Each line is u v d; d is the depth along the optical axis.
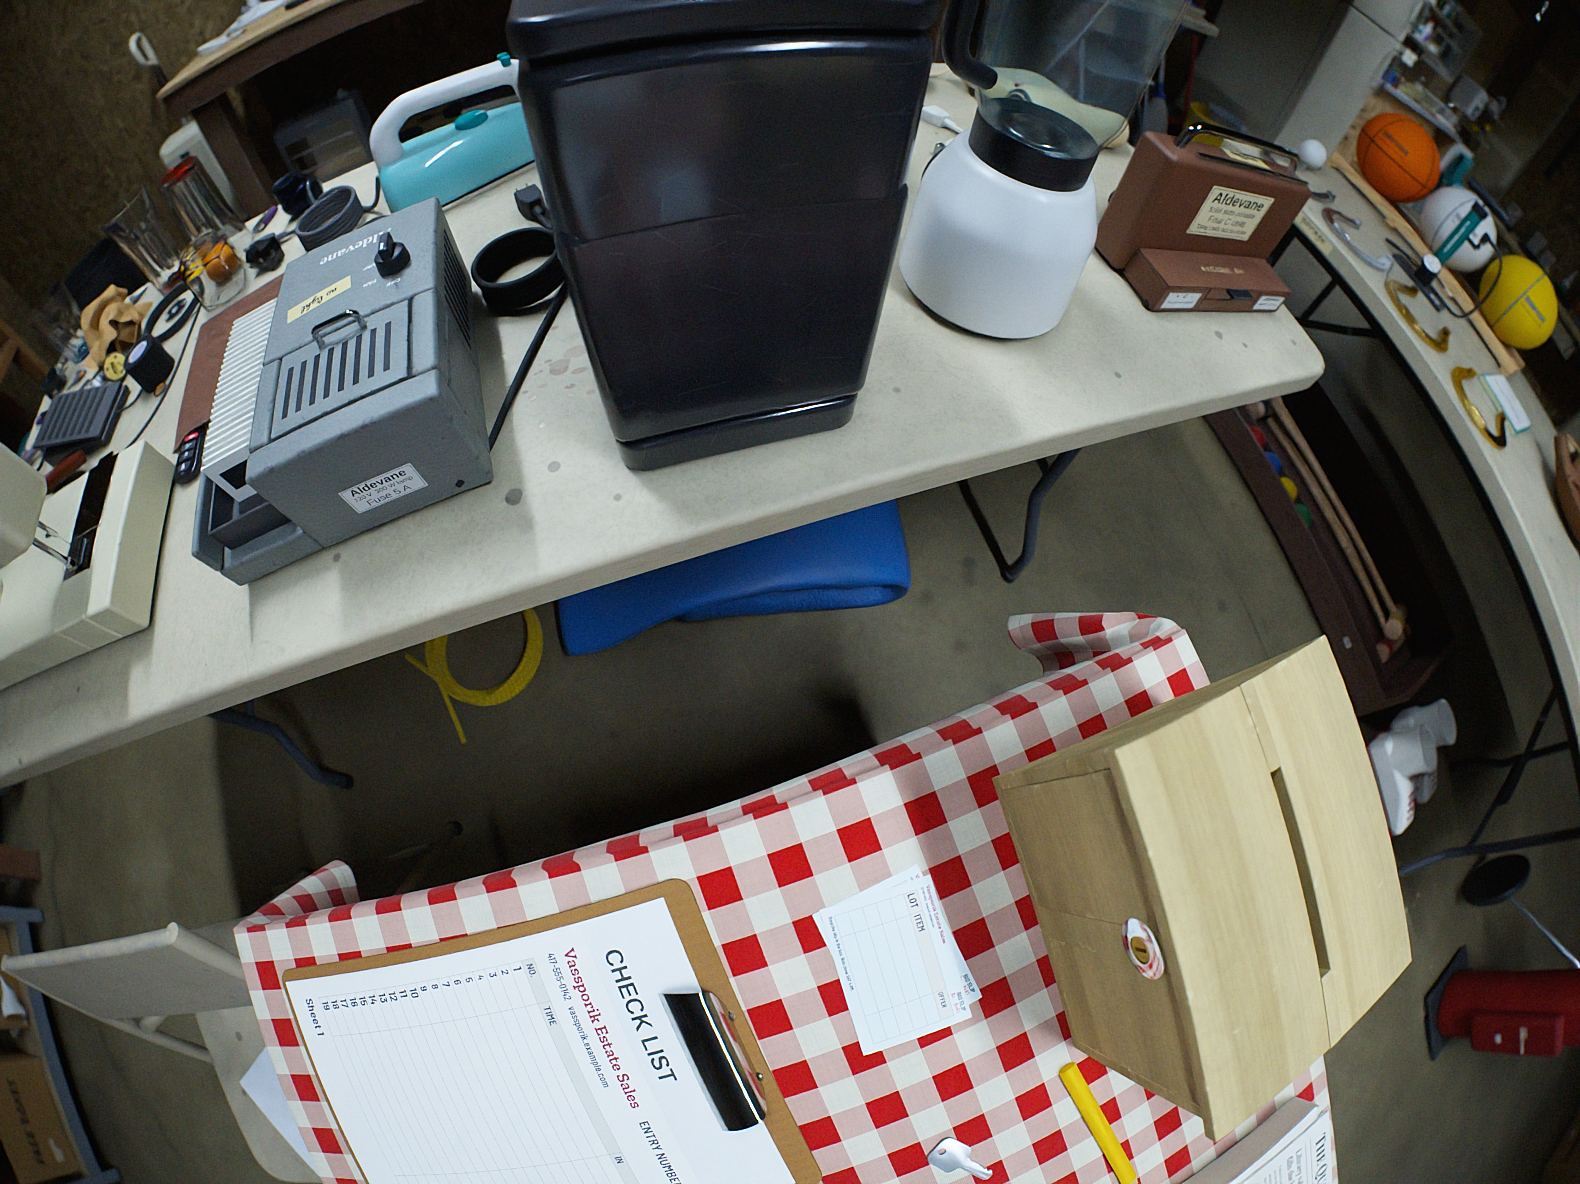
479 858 0.964
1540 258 1.014
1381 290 0.692
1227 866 0.197
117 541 0.323
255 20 0.824
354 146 1.317
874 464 0.451
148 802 0.887
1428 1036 0.754
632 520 0.422
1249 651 1.204
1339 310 1.851
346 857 0.930
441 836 0.905
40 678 0.318
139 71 0.784
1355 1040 0.805
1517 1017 0.487
